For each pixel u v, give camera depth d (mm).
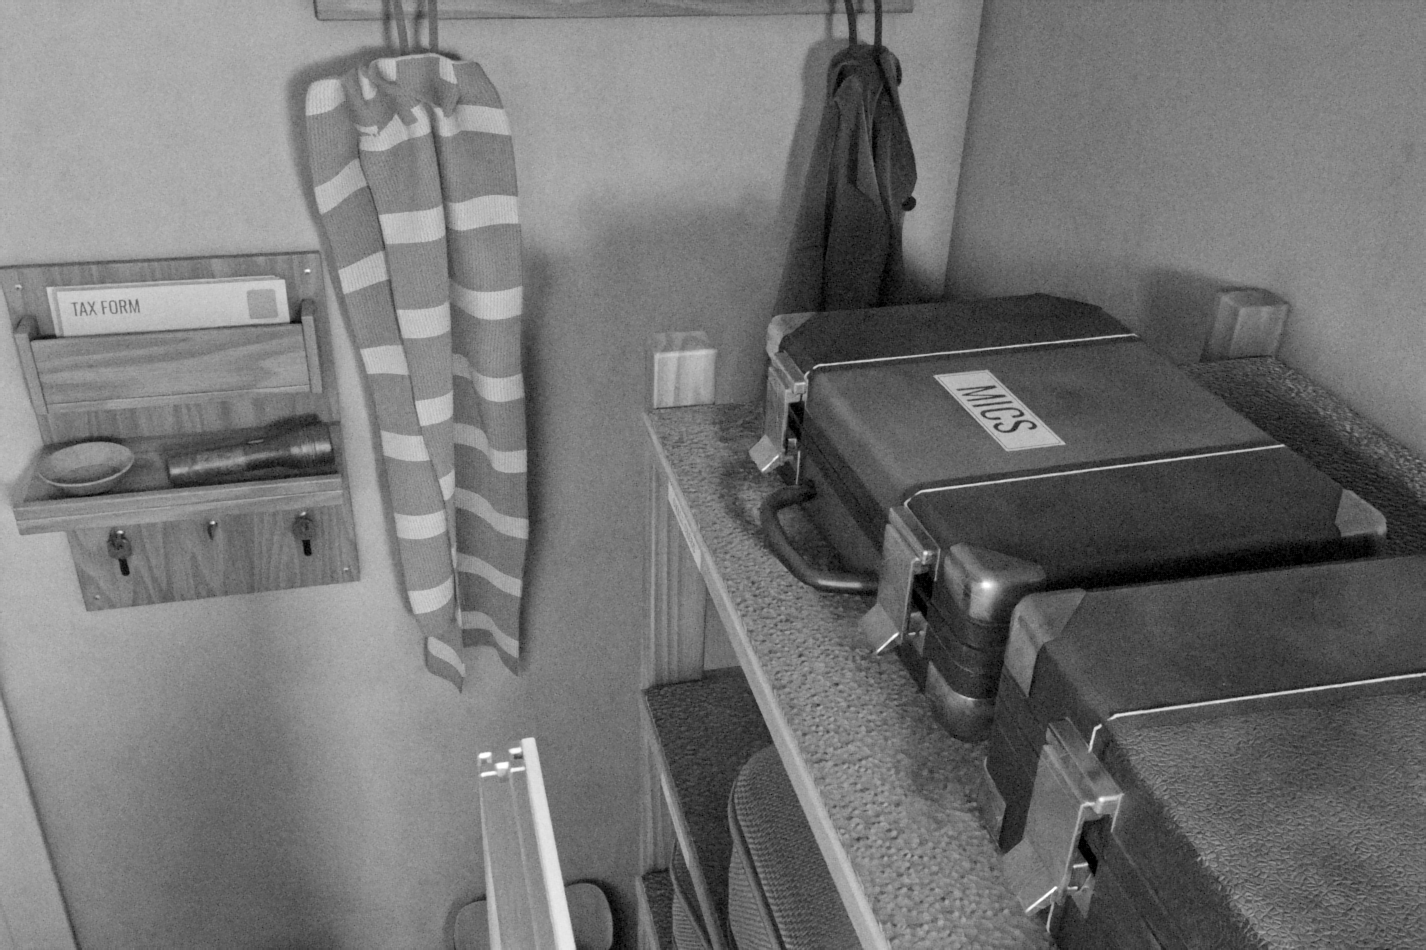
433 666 1672
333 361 1469
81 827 1720
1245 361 1013
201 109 1314
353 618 1662
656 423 893
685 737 989
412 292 1318
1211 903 413
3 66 1253
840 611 715
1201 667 499
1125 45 1199
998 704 553
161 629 1601
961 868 560
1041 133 1361
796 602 720
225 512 1354
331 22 1303
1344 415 940
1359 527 629
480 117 1258
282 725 1718
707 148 1464
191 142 1327
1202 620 524
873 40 1449
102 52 1267
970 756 620
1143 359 785
